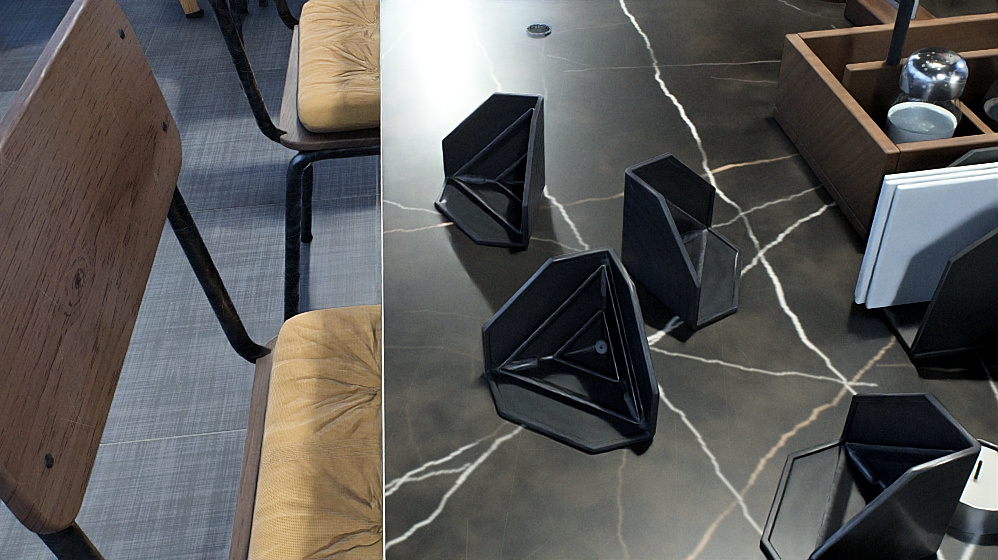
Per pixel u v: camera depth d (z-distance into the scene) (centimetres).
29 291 49.9
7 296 47.7
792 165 59.7
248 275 172.4
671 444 42.7
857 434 41.0
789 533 38.5
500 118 56.3
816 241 53.6
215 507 132.5
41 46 251.9
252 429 83.2
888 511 33.9
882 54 61.7
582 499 40.6
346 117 119.8
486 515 40.1
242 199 191.6
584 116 65.5
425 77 71.0
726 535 38.8
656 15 77.6
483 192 58.5
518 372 46.1
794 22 75.5
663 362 46.7
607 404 44.4
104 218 60.8
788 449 42.2
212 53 244.1
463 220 56.3
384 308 50.8
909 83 50.8
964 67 50.0
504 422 44.1
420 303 50.9
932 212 44.9
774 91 67.0
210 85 230.5
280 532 69.7
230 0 218.0
